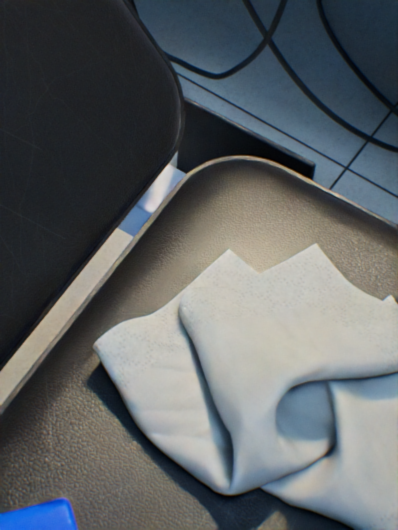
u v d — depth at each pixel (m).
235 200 0.690
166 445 0.591
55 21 0.648
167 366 0.609
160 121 0.695
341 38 1.472
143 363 0.607
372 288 0.661
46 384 0.623
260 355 0.591
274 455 0.571
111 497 0.586
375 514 0.567
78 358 0.630
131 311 0.646
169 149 0.704
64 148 0.649
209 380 0.594
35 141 0.637
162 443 0.592
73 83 0.654
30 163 0.634
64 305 1.246
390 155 1.374
